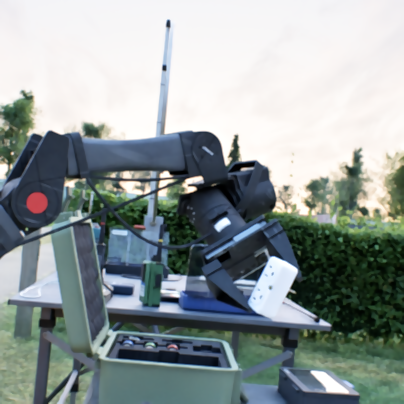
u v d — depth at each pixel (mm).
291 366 1722
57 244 1231
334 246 6116
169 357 1377
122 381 1229
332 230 6117
